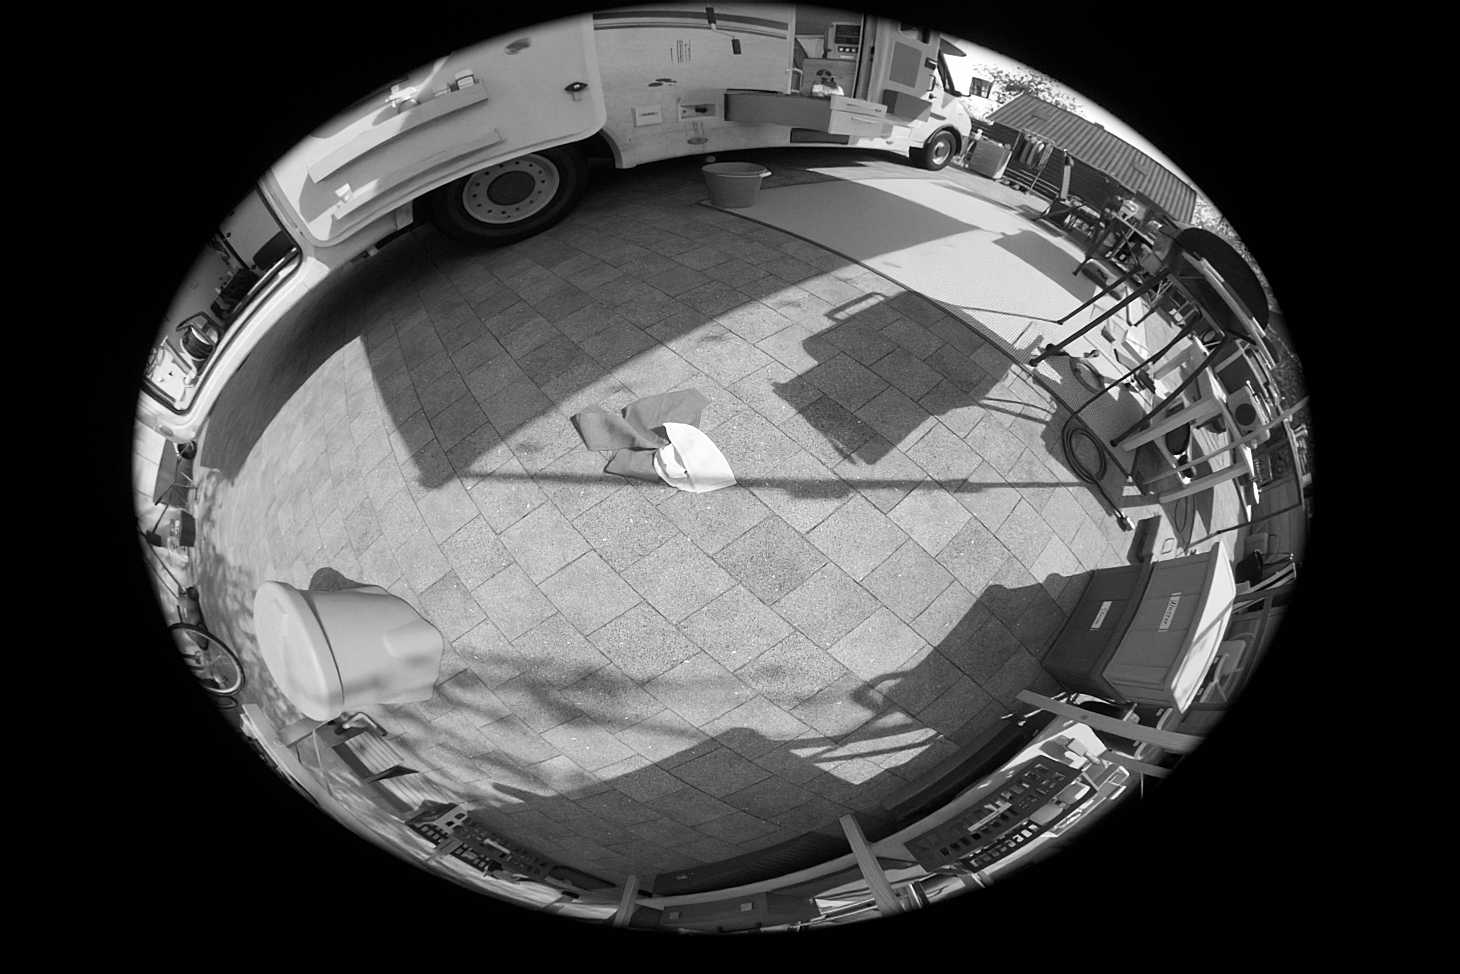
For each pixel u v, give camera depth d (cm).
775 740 54.7
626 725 56.0
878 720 55.6
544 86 27.7
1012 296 107.6
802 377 87.3
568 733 54.2
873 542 71.8
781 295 99.6
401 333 100.9
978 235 132.4
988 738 46.6
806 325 94.5
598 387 86.5
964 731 51.6
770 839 38.5
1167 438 63.2
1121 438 75.7
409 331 100.8
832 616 66.1
